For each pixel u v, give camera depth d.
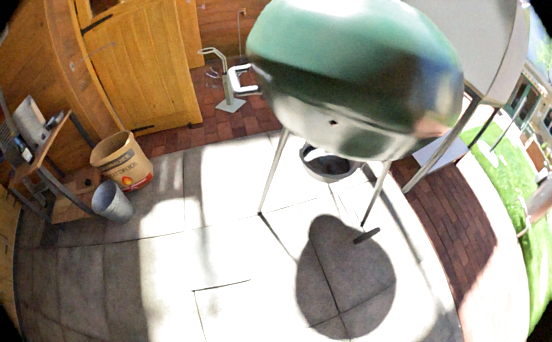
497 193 0.966
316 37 0.208
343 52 0.199
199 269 0.723
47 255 0.533
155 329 0.515
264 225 0.886
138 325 0.505
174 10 0.664
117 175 0.810
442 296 0.576
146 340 0.465
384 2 0.174
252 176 1.064
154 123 1.220
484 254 0.654
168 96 1.098
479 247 0.702
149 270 0.695
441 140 1.013
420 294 0.618
